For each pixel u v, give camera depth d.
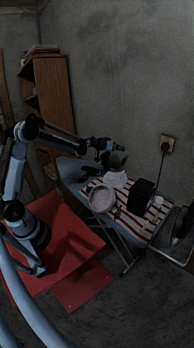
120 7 0.292
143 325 0.518
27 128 0.301
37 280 0.329
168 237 0.459
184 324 0.395
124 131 0.798
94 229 1.432
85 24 0.495
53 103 0.917
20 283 0.080
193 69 0.323
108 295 0.814
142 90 0.567
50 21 0.623
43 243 0.428
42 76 0.746
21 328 0.452
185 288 0.703
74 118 1.136
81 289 0.866
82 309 0.709
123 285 0.879
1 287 0.775
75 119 1.131
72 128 1.149
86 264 1.077
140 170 0.846
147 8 0.227
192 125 0.466
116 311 0.676
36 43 0.878
